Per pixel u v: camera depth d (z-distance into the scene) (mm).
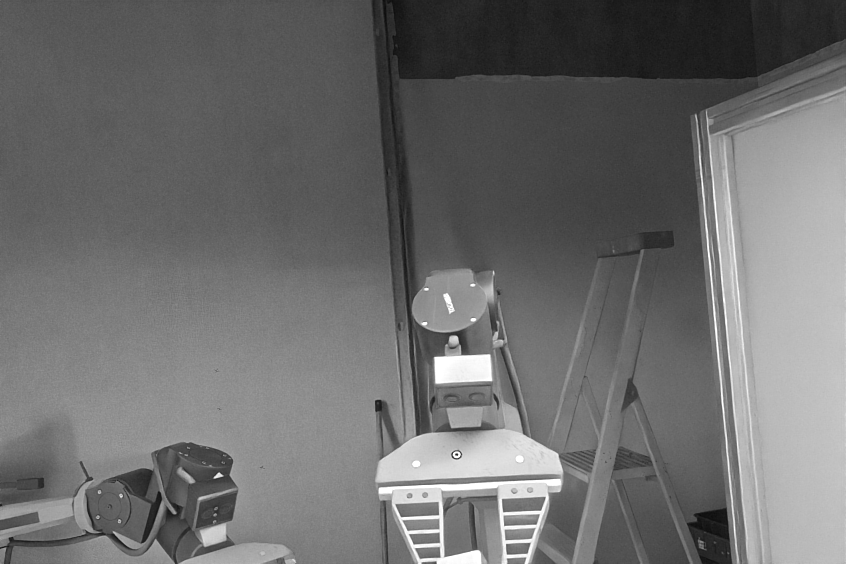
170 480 845
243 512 3136
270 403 3186
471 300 628
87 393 2996
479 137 3499
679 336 3737
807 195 1071
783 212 1115
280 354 3207
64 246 2998
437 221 3424
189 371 3104
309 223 3266
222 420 3130
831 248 1039
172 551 821
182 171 3133
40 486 2547
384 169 3103
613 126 3692
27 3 3003
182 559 808
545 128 3592
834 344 1046
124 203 3066
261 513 3155
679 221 3768
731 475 1204
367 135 3354
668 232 2227
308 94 3291
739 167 1194
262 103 3235
